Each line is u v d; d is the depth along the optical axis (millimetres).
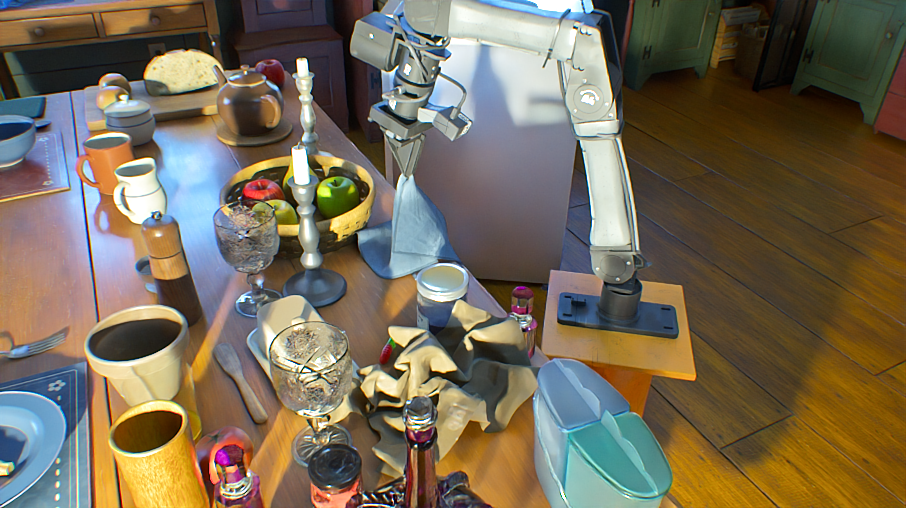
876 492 1664
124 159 1265
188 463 661
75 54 2928
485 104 1975
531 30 870
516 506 737
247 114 1453
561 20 850
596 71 852
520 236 2213
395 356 932
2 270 1081
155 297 1031
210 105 1620
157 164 1403
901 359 2073
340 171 1286
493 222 2194
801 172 3137
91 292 1037
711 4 3920
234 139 1492
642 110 3739
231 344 946
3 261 1102
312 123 1360
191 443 663
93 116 1549
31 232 1176
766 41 3851
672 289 1156
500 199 2144
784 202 2892
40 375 881
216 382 884
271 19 2988
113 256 1120
